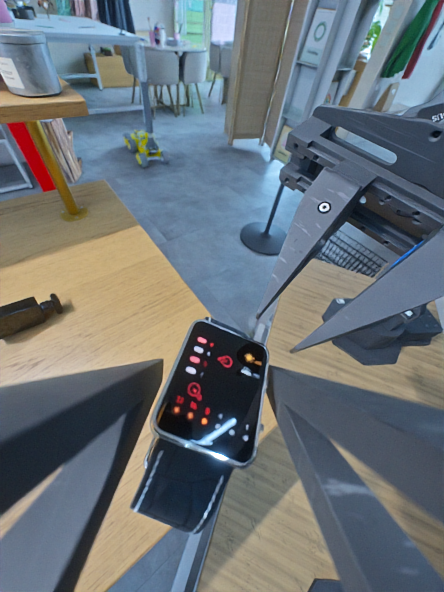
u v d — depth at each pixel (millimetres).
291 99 1137
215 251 1677
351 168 116
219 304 1385
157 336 373
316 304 680
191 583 715
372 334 550
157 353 355
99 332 368
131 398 61
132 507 71
